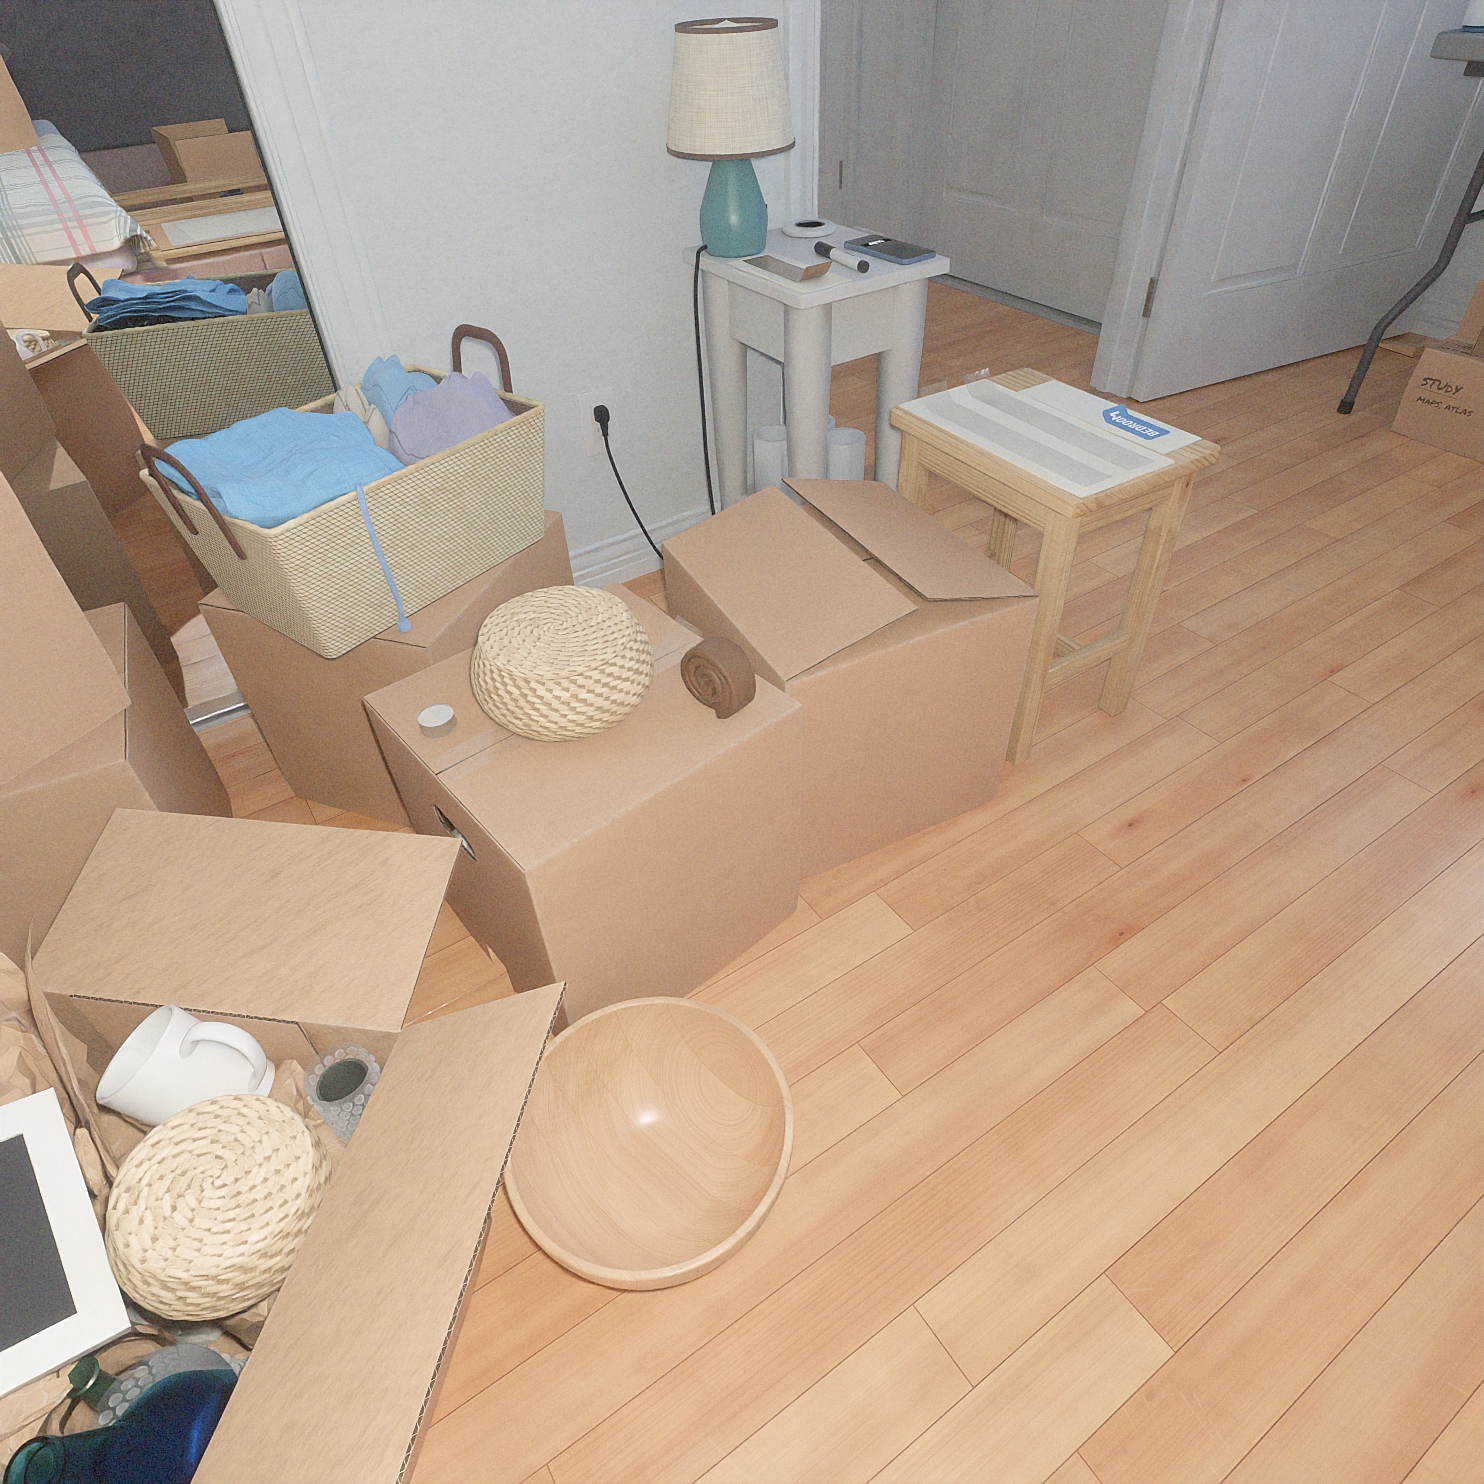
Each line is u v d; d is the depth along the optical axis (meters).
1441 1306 0.880
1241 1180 0.972
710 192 1.465
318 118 1.213
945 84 3.015
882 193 3.340
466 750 0.980
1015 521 1.579
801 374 1.457
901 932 1.221
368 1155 0.646
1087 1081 1.059
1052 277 2.963
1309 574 1.814
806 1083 1.070
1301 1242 0.926
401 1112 0.659
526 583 1.310
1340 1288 0.895
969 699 1.218
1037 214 2.920
